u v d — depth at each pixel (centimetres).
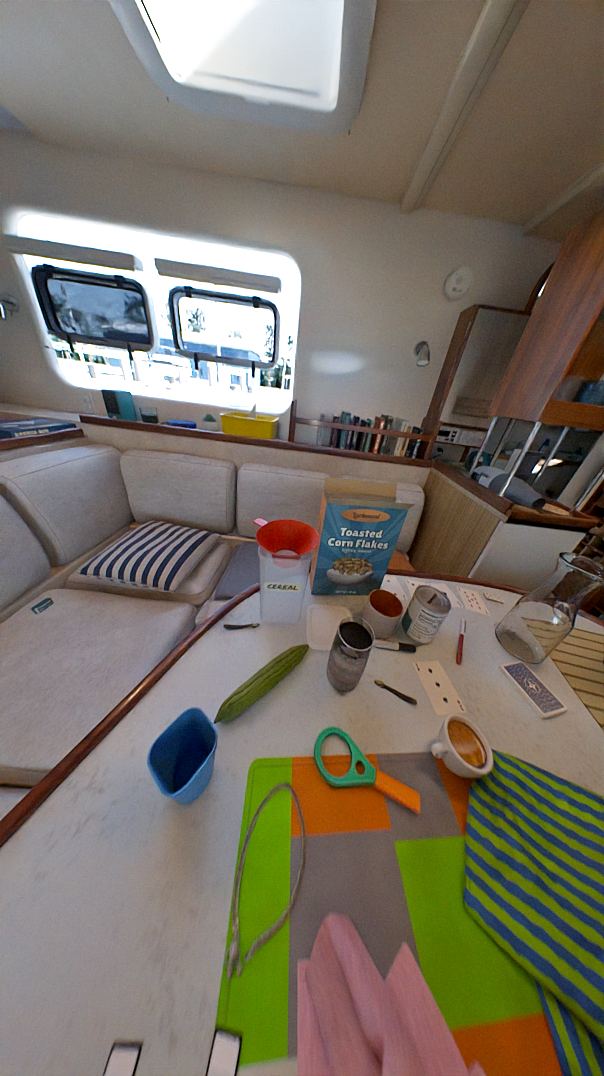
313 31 59.0
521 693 45.2
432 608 48.5
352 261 101.6
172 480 110.7
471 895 25.2
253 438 116.3
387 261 101.3
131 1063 17.8
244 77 62.3
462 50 52.6
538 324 68.1
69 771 29.7
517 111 61.4
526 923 24.0
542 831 30.1
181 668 42.1
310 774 32.4
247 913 23.4
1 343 118.7
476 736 34.8
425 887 25.8
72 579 89.6
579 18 46.5
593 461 151.3
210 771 28.9
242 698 36.6
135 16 52.0
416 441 124.9
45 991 19.5
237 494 113.9
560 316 62.0
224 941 22.1
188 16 58.4
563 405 63.1
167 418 133.7
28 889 23.1
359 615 57.3
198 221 97.1
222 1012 19.6
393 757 35.0
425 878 26.3
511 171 76.0
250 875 25.2
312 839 27.7
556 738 39.8
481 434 122.6
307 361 119.1
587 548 150.4
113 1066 17.6
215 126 74.9
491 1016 20.7
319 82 62.4
